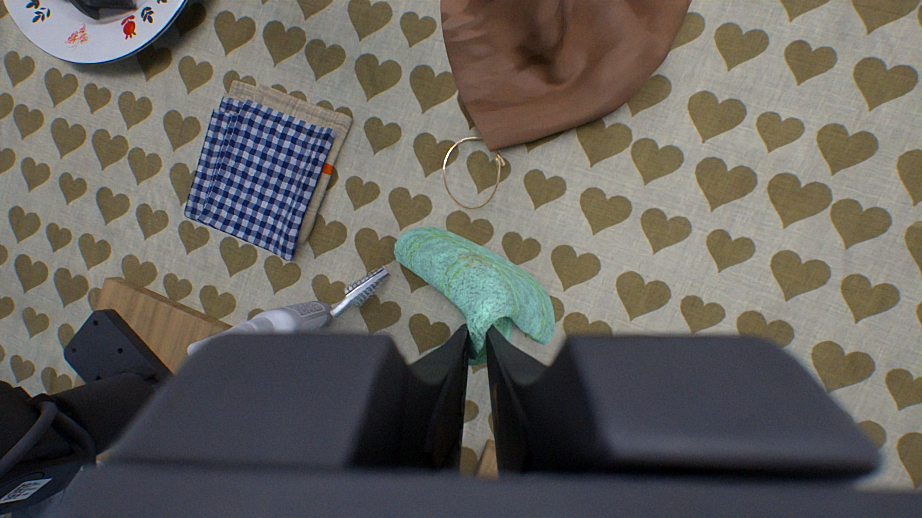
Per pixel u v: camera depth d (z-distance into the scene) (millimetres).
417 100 280
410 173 282
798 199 242
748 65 245
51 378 339
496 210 273
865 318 238
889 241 235
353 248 291
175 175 314
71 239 332
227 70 304
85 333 303
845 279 239
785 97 242
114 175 324
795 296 244
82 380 317
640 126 256
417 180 282
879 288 236
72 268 333
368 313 290
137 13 295
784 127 243
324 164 283
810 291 243
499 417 87
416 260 186
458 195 277
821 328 242
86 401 243
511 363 79
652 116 255
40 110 334
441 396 60
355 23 286
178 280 316
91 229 329
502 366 78
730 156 248
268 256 303
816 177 241
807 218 242
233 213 297
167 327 302
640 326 259
